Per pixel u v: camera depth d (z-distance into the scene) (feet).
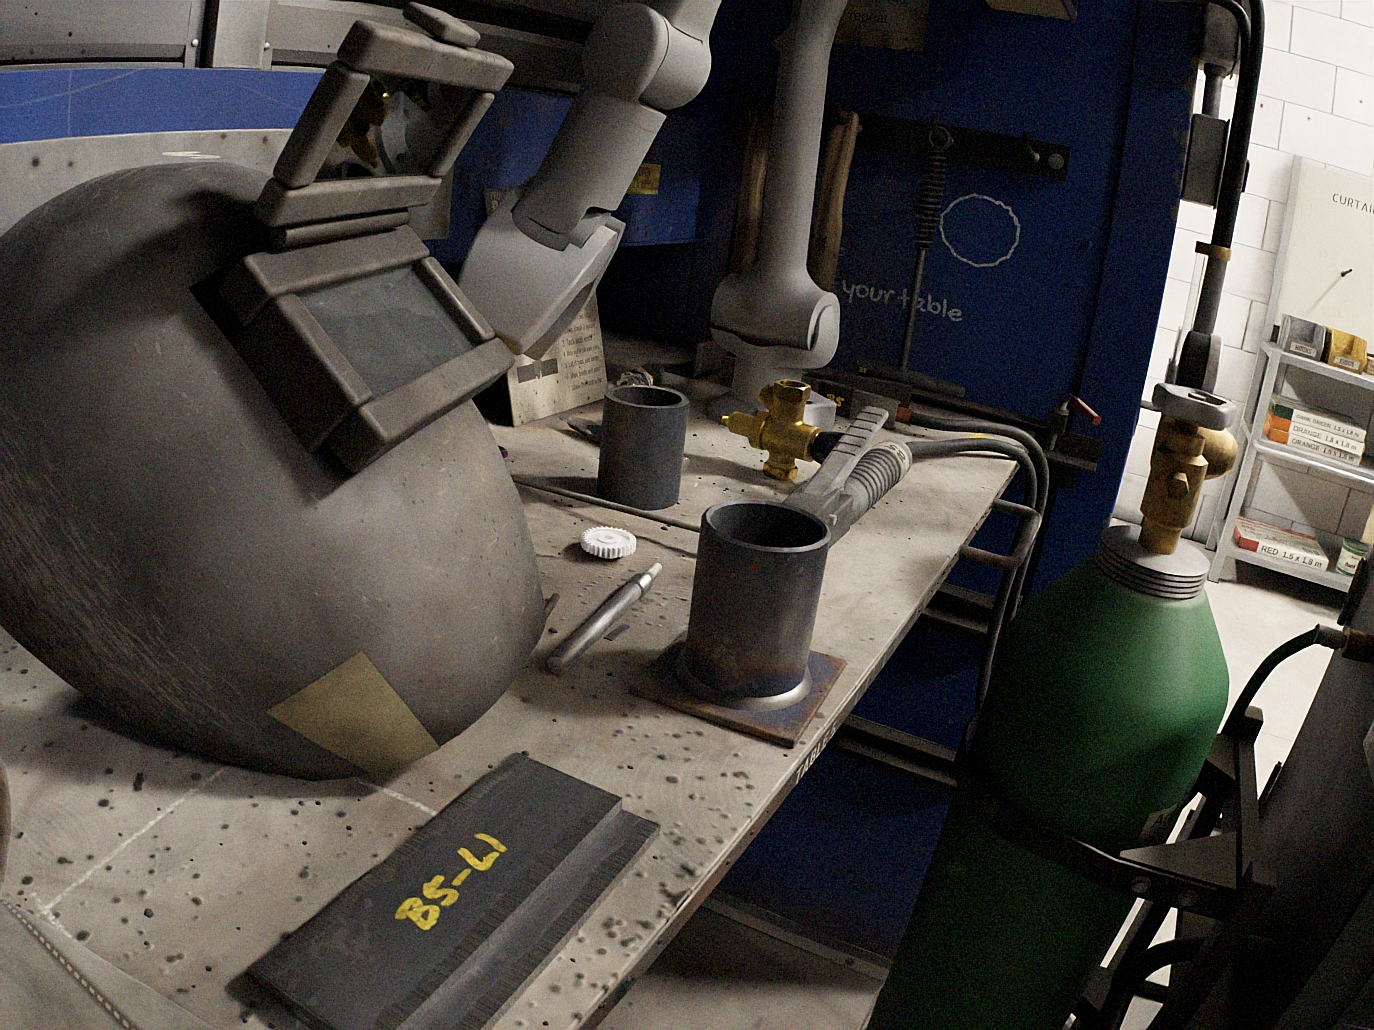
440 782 1.144
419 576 1.070
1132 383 3.084
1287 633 8.726
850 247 3.464
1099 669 1.774
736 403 2.843
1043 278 3.149
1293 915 1.734
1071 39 2.831
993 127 3.070
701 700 1.387
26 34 1.164
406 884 0.912
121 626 0.941
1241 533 9.847
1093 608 1.838
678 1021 3.934
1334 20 8.335
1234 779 2.018
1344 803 1.696
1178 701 1.720
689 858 1.076
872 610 1.773
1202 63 2.701
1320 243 9.220
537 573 1.401
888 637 1.676
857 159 3.347
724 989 4.163
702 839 1.113
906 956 2.323
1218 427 1.673
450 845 0.985
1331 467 8.651
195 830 0.957
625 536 1.886
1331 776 1.856
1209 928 2.221
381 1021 0.731
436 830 1.004
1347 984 1.432
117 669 0.969
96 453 0.888
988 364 3.339
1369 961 1.399
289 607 0.968
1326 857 1.678
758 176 3.319
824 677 1.489
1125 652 1.762
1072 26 2.813
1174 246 10.299
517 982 0.832
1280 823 2.139
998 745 1.976
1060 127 2.954
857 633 1.678
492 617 1.193
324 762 1.058
